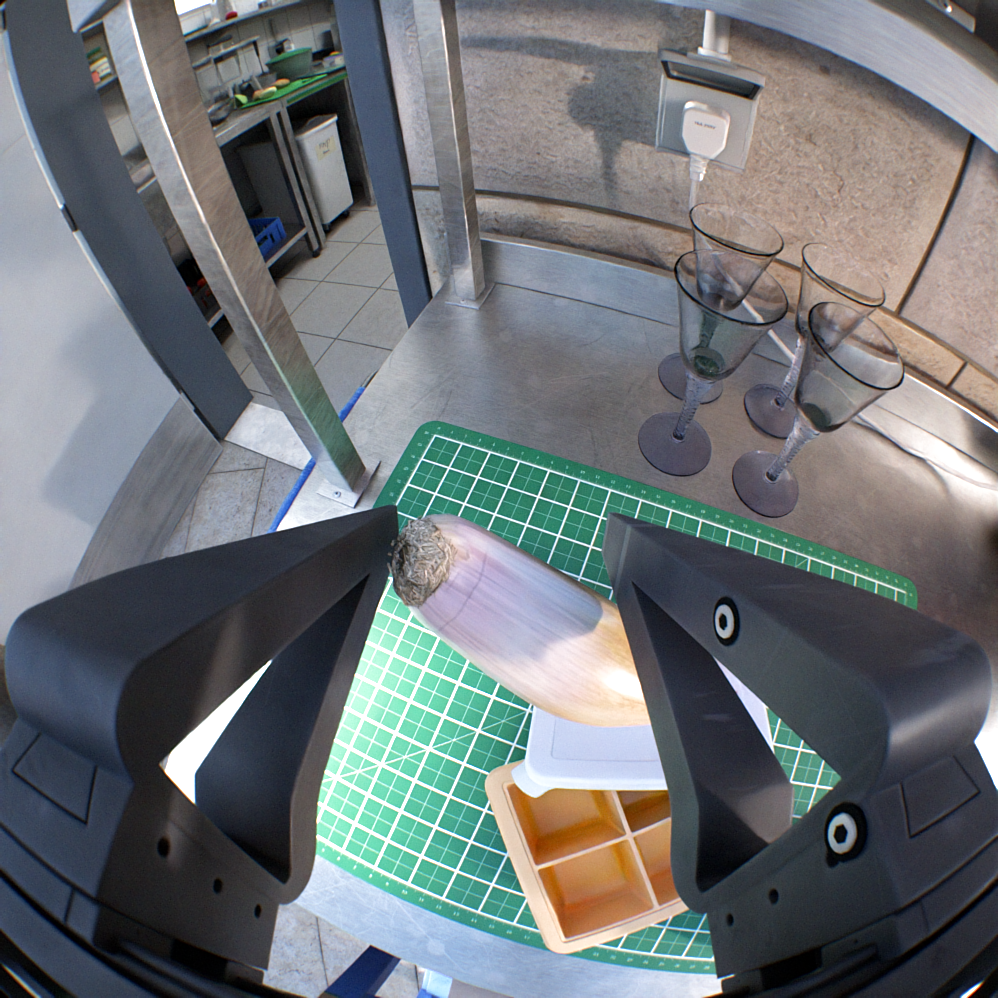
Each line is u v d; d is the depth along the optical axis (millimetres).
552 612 86
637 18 232
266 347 242
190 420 1352
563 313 484
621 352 454
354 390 1640
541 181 427
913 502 359
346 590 73
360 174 2148
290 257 2143
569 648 86
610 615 92
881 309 369
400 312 1828
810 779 258
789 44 193
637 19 233
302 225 1927
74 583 996
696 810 54
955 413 354
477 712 305
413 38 301
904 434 398
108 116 988
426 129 404
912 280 319
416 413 429
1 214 419
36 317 669
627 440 405
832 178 285
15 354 641
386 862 253
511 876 248
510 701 308
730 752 60
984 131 53
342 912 233
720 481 382
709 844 51
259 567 53
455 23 237
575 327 473
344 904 237
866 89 189
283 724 61
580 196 427
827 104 225
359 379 1664
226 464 1527
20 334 637
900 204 262
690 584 63
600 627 89
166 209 1200
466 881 247
